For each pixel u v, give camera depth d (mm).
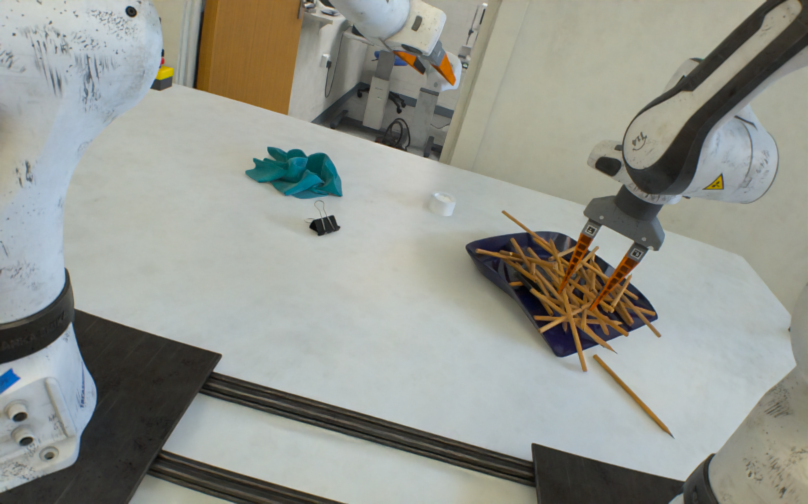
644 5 1382
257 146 1213
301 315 724
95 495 405
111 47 306
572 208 1446
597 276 1068
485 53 1492
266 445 531
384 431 561
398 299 823
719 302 1166
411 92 5529
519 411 677
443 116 5598
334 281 818
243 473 497
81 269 680
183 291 701
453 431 616
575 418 695
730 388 862
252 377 604
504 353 776
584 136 1587
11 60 273
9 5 266
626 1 1385
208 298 703
